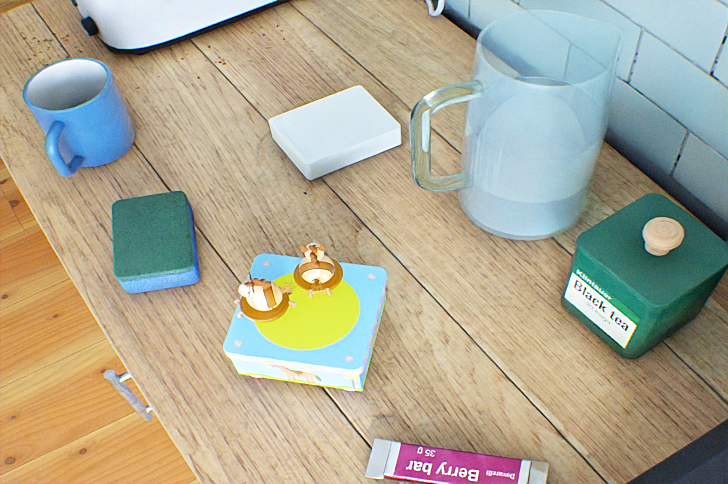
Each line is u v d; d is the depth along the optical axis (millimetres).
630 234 614
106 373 816
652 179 811
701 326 681
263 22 939
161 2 859
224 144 829
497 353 678
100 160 811
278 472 627
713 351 666
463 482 599
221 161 816
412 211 767
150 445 1551
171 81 889
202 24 910
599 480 609
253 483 623
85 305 1745
